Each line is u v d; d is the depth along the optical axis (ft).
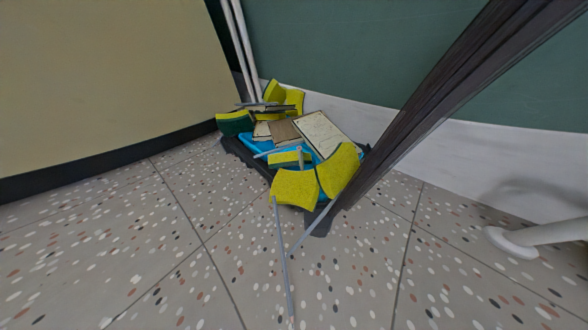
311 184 0.748
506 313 0.720
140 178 1.341
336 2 0.985
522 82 0.754
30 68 0.979
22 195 1.245
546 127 0.790
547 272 0.824
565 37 0.675
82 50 1.034
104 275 0.860
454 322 0.688
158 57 1.218
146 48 1.168
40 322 0.782
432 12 0.783
